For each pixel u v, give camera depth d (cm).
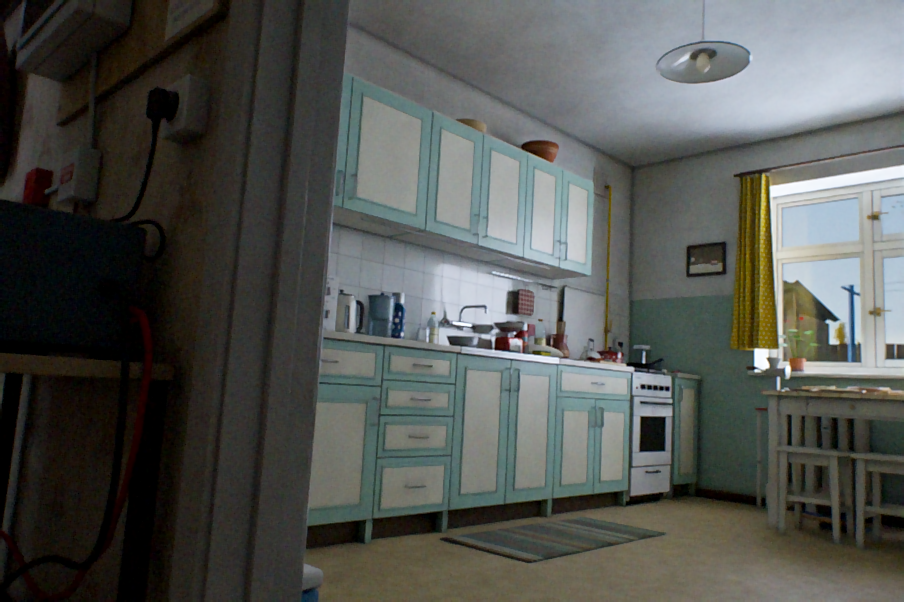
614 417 429.4
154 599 84.7
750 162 509.3
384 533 306.1
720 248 515.4
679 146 524.9
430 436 319.2
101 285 86.2
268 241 84.3
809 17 343.3
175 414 87.5
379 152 343.2
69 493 109.4
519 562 274.7
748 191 493.3
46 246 82.5
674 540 336.5
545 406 381.0
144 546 82.6
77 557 103.6
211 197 85.9
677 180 548.3
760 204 489.2
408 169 356.3
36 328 81.3
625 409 439.1
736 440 489.6
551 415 384.6
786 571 285.0
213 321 81.2
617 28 363.4
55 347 83.1
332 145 91.9
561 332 483.0
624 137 513.2
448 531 327.5
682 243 538.1
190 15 97.5
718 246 516.7
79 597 101.0
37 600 113.0
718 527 379.5
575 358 496.7
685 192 542.1
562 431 390.4
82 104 127.3
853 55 377.3
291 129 86.5
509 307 455.4
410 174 357.1
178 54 102.5
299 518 85.4
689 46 288.7
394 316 372.3
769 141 501.7
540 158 439.4
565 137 512.0
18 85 170.5
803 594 250.8
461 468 332.0
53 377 122.4
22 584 119.1
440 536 315.3
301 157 86.9
